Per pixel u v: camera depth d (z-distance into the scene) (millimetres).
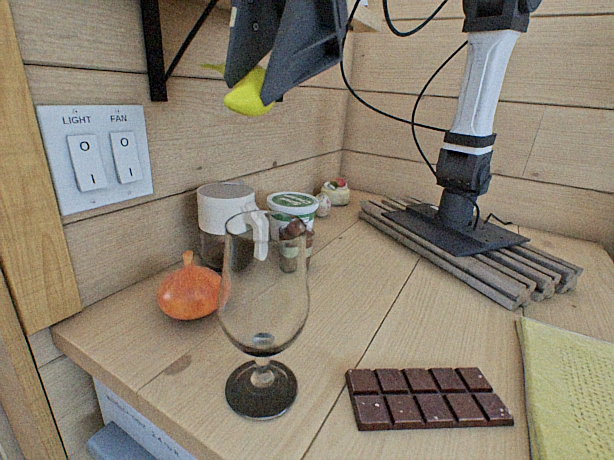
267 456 264
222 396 312
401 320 436
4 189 306
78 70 347
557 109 706
